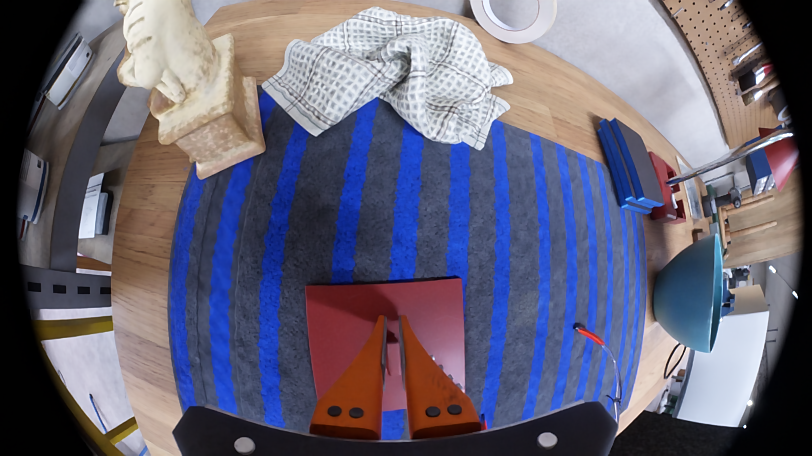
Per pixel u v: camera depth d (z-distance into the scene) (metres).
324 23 0.196
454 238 0.170
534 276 0.180
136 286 0.103
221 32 0.166
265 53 0.173
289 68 0.160
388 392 0.133
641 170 0.211
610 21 0.198
